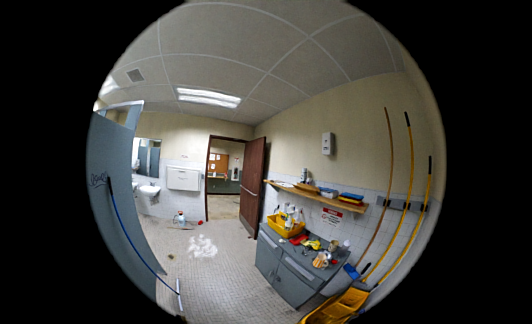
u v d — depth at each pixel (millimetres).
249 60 717
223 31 333
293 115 1535
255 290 679
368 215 547
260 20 263
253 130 2805
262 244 1061
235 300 452
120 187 246
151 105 1160
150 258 300
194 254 1075
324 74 751
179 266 677
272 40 468
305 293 377
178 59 481
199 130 2137
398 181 370
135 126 410
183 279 486
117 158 226
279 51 586
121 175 275
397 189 367
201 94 1267
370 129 613
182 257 886
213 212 2822
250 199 2169
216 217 2577
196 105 1598
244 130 2684
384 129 491
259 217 2114
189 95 1232
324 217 927
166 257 689
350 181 772
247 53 624
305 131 1314
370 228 489
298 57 622
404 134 317
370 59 288
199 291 416
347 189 780
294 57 632
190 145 2056
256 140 2189
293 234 947
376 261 271
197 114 2015
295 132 1478
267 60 713
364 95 607
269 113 1944
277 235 969
